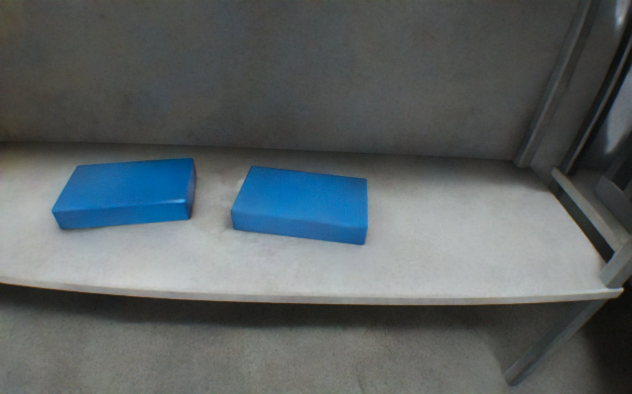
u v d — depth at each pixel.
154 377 0.544
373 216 0.459
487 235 0.443
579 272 0.398
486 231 0.449
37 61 0.479
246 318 0.649
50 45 0.465
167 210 0.412
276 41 0.480
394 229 0.441
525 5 0.445
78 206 0.386
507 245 0.430
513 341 0.636
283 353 0.599
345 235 0.405
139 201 0.401
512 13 0.453
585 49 0.482
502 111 0.553
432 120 0.564
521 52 0.489
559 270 0.399
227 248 0.398
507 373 0.569
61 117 0.543
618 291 0.378
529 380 0.573
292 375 0.569
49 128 0.555
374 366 0.590
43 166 0.500
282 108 0.546
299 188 0.441
